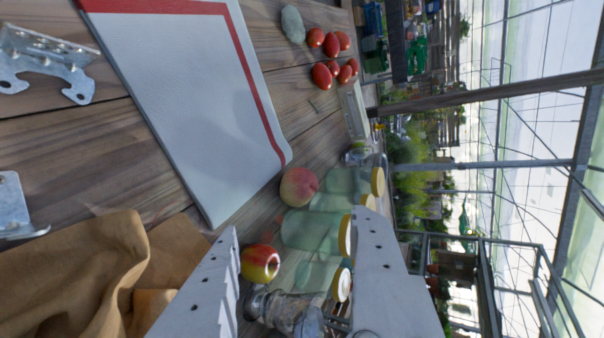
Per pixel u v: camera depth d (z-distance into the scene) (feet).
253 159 1.393
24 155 0.661
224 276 0.246
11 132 0.642
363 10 9.637
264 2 1.535
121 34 0.845
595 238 10.536
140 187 0.904
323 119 2.237
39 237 0.678
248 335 1.369
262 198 1.488
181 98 1.027
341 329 5.314
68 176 0.735
